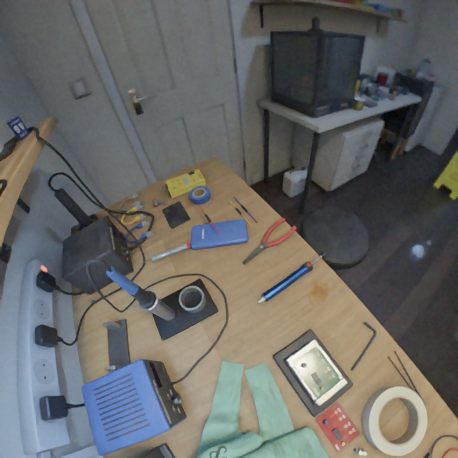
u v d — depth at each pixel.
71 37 0.585
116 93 0.862
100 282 0.431
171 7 0.688
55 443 0.161
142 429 0.207
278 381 0.300
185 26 0.788
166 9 0.687
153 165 1.290
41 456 0.143
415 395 0.218
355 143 1.341
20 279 0.302
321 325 0.347
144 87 0.930
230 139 1.451
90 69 0.725
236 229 0.492
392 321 1.005
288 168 1.992
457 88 1.360
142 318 0.399
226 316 0.381
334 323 0.345
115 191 1.262
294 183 1.584
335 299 0.372
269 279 0.421
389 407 0.234
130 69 0.823
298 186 1.634
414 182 1.683
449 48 1.198
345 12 1.013
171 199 0.614
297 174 1.581
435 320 0.935
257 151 1.660
